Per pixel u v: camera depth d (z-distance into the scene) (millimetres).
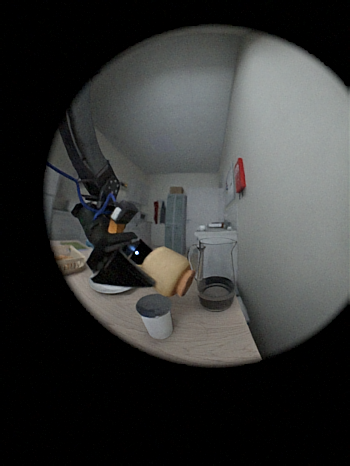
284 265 264
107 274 67
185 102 1096
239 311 152
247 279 568
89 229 84
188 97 1020
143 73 507
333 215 127
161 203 3081
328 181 142
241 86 590
